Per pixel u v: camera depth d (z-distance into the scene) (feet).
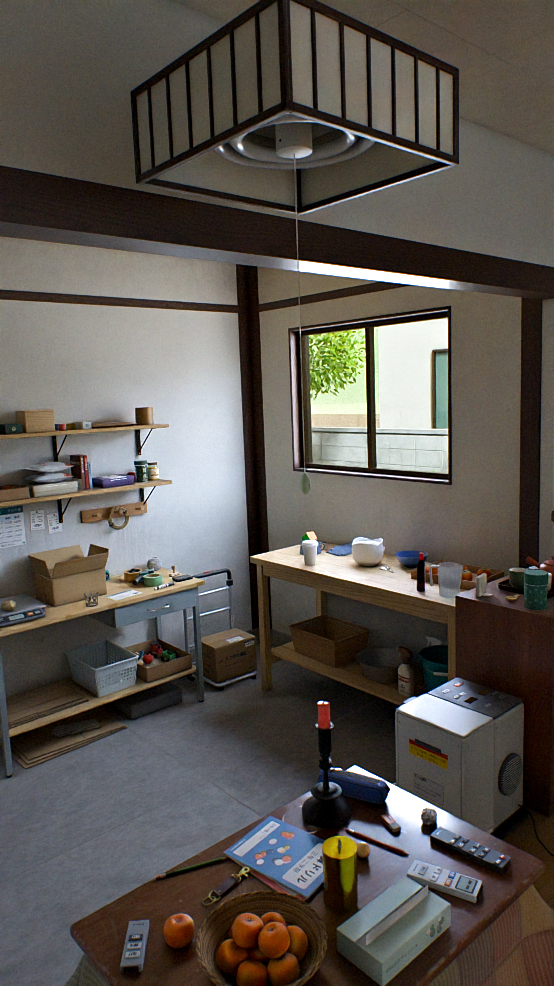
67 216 4.828
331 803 5.842
